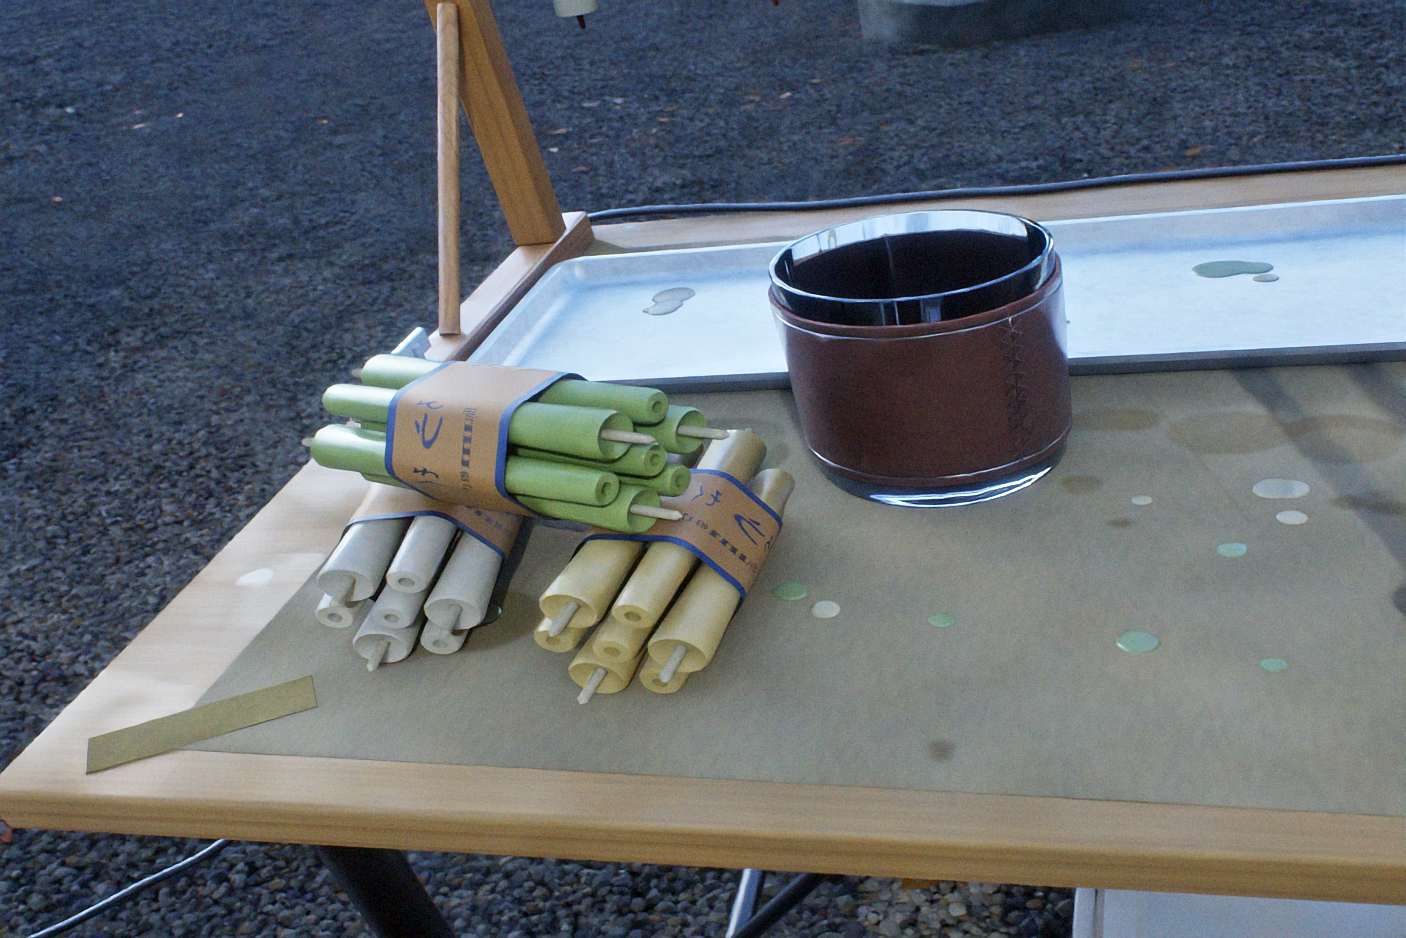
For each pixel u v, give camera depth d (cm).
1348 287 52.6
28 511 198.1
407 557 38.0
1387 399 44.6
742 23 455.3
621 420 34.8
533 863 116.9
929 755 32.9
